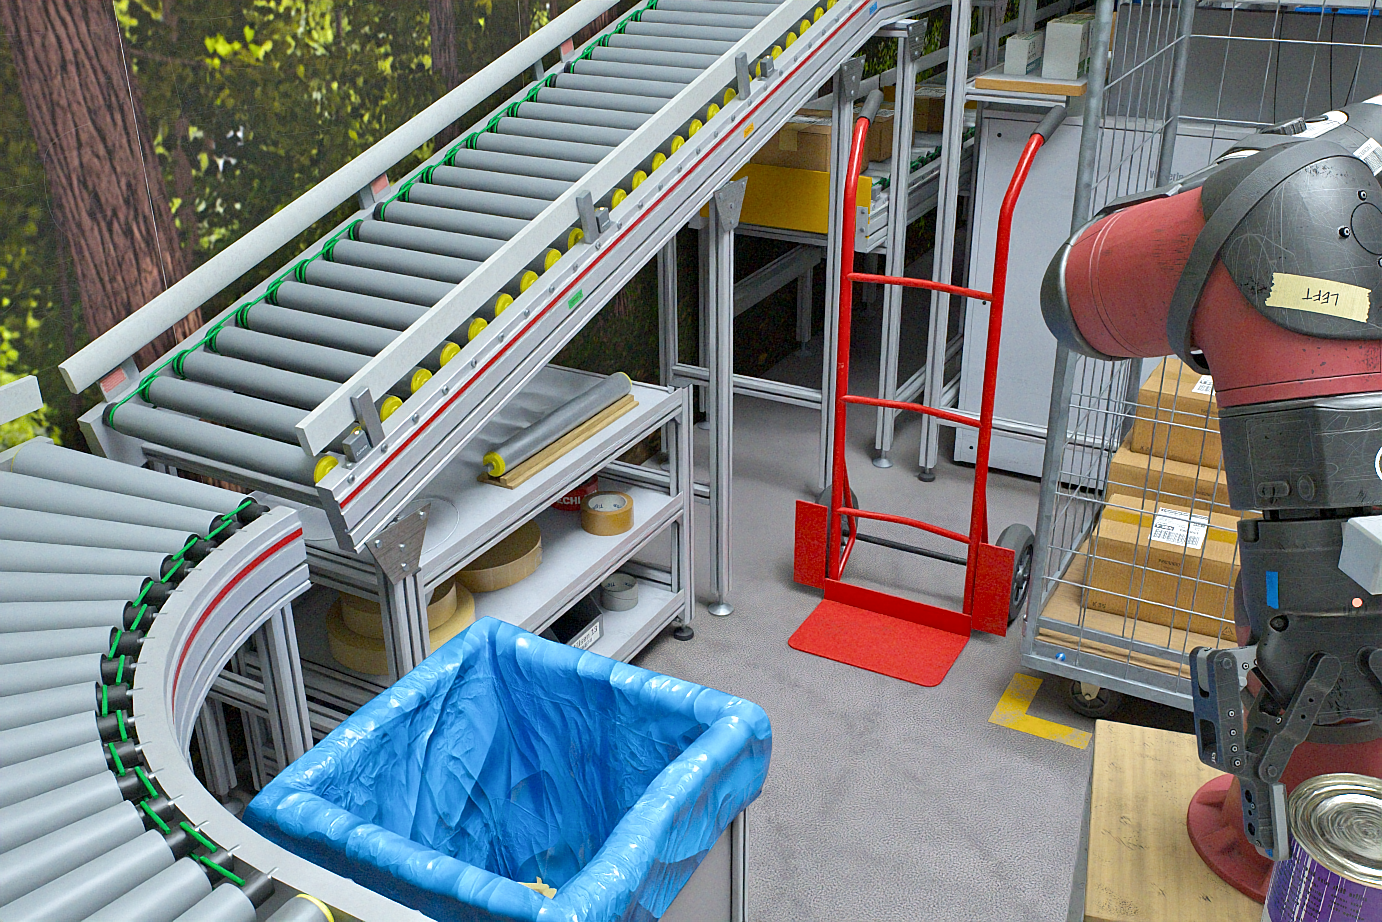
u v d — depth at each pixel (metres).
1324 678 0.643
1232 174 0.660
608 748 1.855
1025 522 3.533
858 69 3.157
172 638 1.510
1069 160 3.354
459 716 1.875
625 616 2.903
